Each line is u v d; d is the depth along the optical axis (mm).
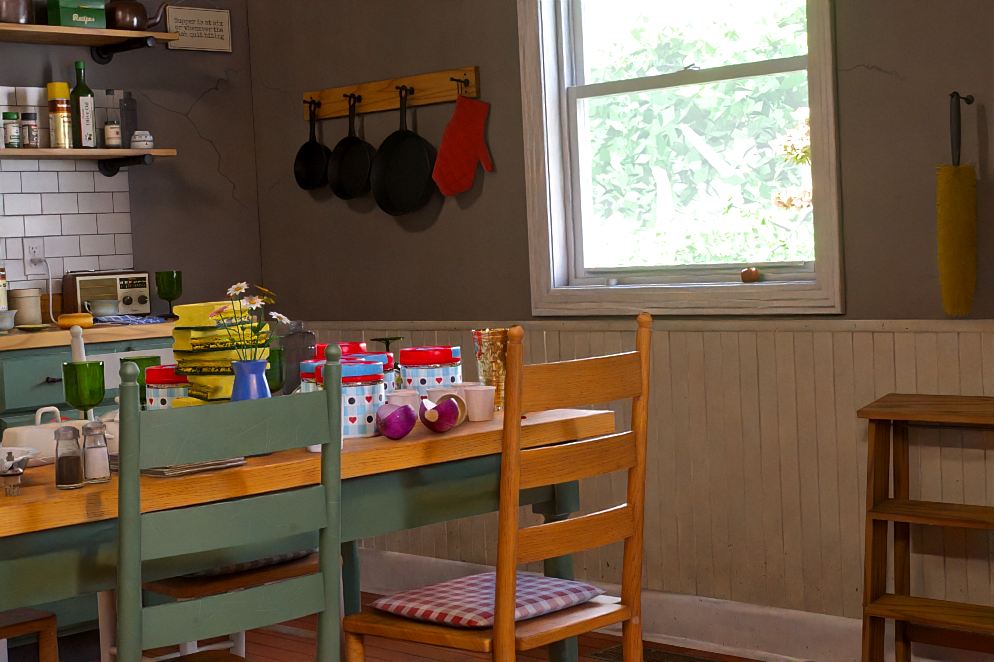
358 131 5328
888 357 4012
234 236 5660
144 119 5415
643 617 4601
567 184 4787
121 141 5354
